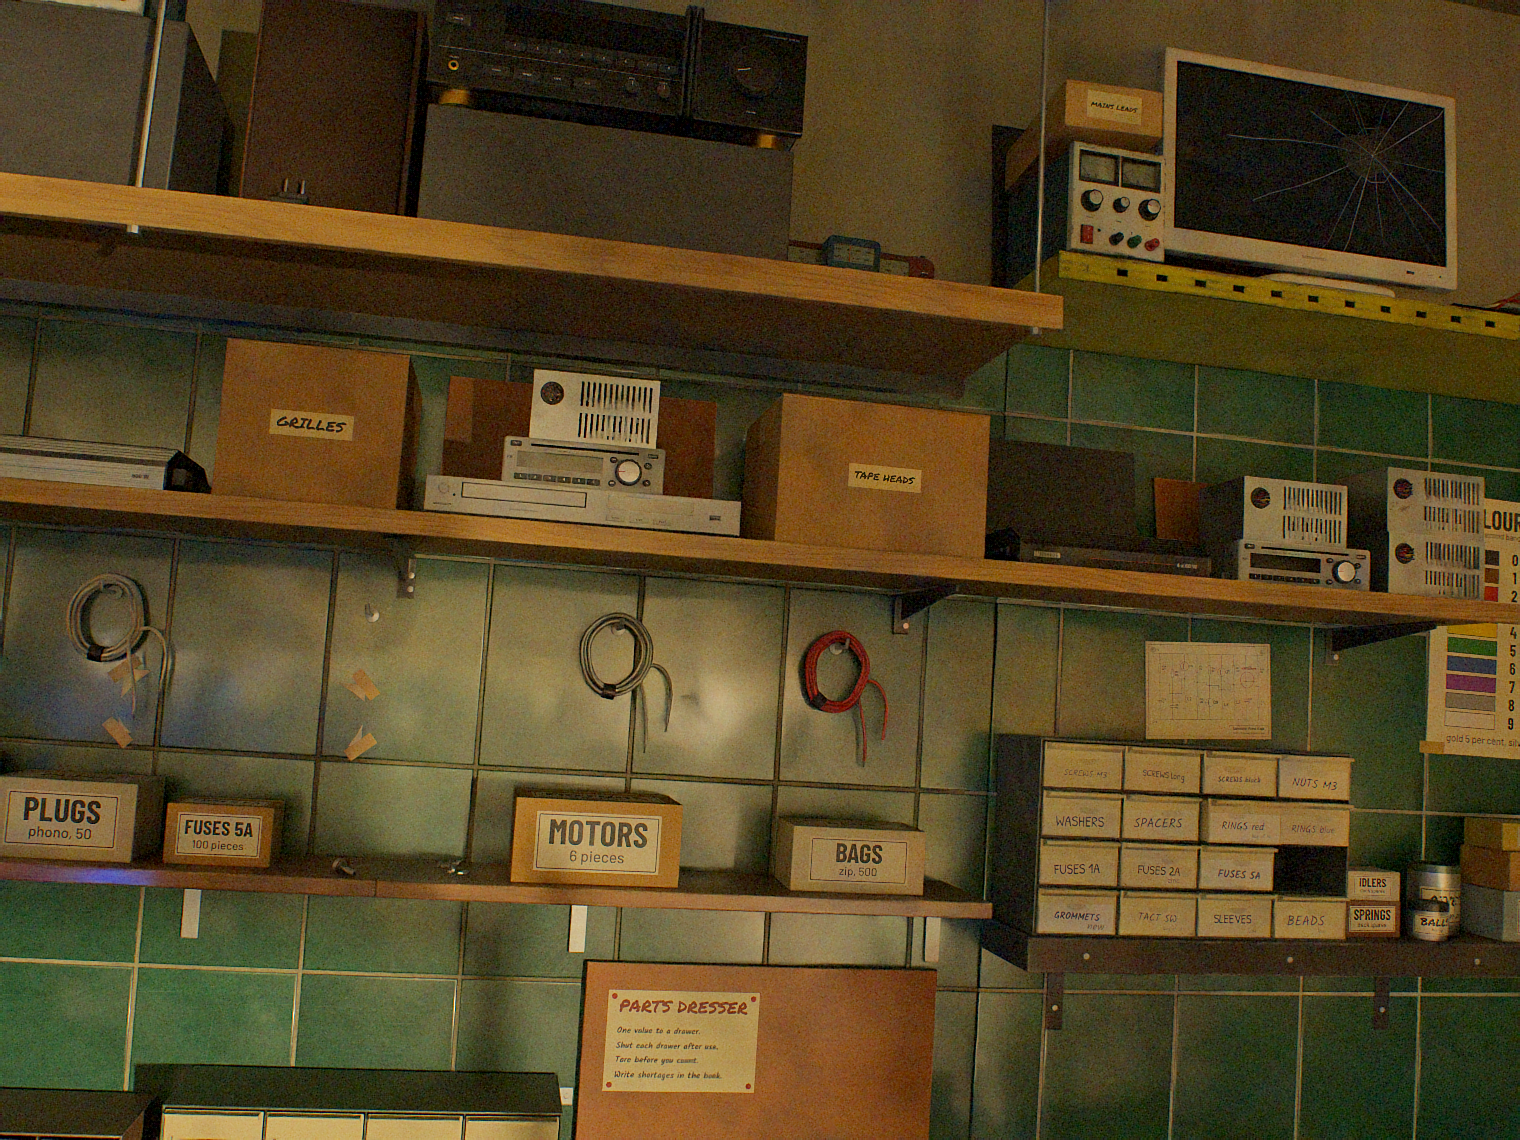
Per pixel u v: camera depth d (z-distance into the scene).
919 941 1.837
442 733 1.744
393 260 1.515
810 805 1.826
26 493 1.404
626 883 1.605
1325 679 1.983
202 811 1.545
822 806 1.829
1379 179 1.808
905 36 1.951
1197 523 1.949
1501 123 2.136
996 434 1.923
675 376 1.843
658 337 1.779
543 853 1.588
